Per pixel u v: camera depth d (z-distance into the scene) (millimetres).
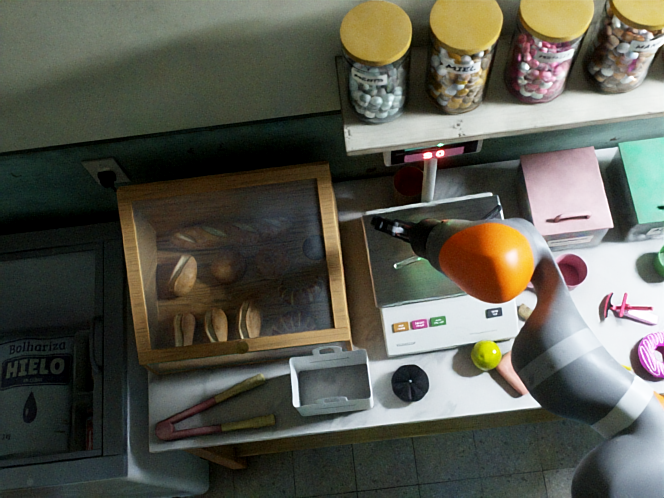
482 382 1718
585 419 1176
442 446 2508
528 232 1269
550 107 1360
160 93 1484
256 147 1723
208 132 1639
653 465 1079
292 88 1515
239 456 2353
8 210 1891
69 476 1689
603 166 1877
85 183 1800
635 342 1726
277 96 1537
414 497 2460
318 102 1574
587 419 1174
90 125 1565
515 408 1694
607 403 1140
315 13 1307
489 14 1199
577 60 1389
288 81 1491
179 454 2155
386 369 1743
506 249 1202
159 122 1582
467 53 1190
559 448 2482
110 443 1707
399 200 1839
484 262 1202
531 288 1785
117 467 1688
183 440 1719
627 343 1727
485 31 1188
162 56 1374
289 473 2511
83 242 1880
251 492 2499
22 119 1519
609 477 1078
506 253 1198
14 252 1891
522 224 1280
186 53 1374
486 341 1696
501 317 1706
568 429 2501
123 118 1554
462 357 1741
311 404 1727
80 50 1334
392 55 1185
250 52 1391
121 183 1819
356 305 1799
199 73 1435
